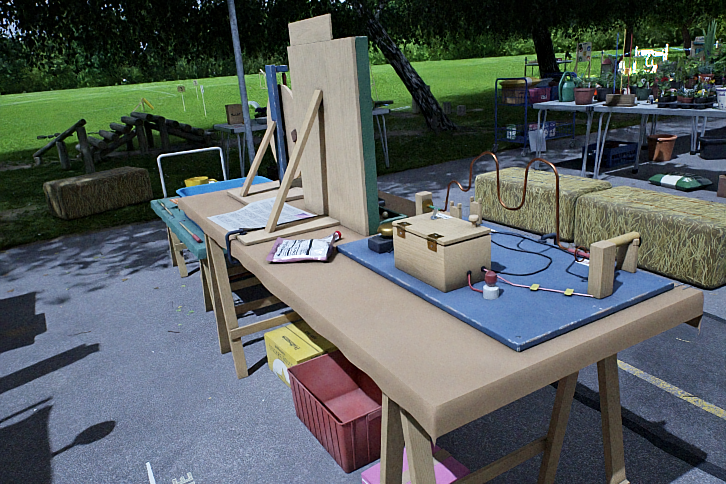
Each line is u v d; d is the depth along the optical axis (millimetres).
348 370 2134
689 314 1111
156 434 2006
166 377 2380
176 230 2948
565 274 1216
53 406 2231
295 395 1974
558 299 1100
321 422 1809
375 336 1044
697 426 1830
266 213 1979
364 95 1520
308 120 1682
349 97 1537
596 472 1668
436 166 6395
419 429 1033
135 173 5565
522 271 1251
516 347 949
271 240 1672
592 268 1081
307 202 1980
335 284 1303
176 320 2923
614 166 5665
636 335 1037
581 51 18571
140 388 2311
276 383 2270
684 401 1959
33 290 3513
